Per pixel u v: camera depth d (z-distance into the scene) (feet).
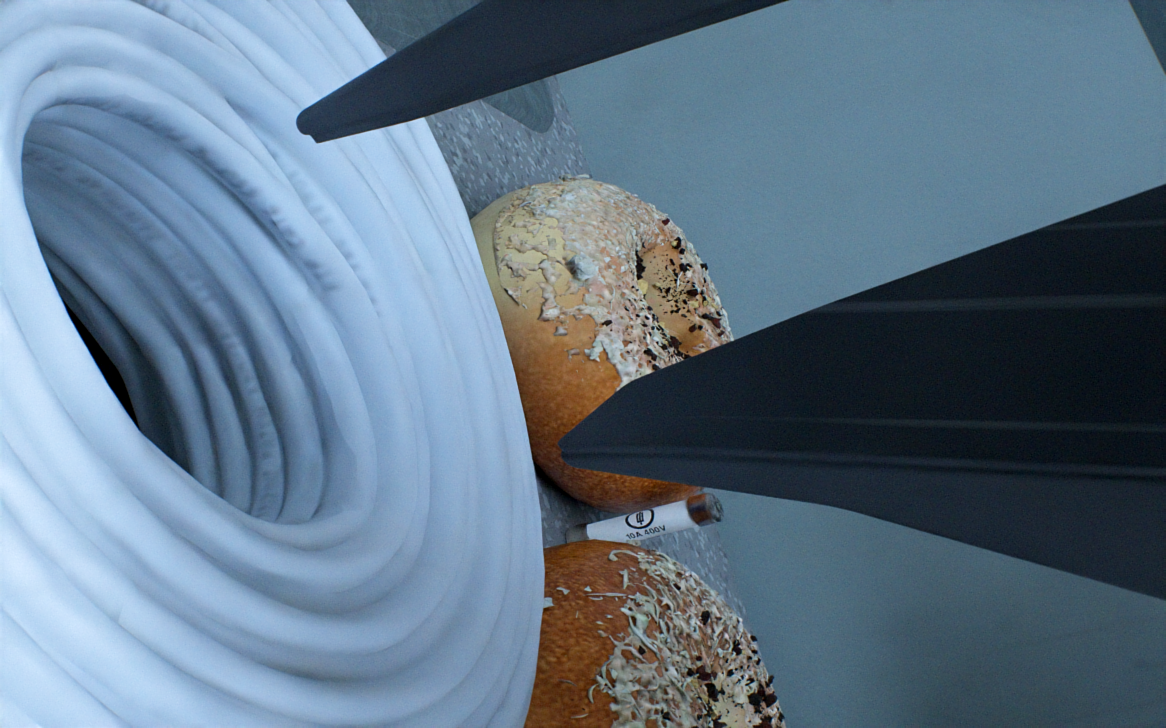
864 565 1.737
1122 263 0.462
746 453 0.458
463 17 0.397
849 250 1.801
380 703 0.630
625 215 1.436
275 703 0.578
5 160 0.574
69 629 0.505
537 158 1.732
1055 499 0.396
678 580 1.148
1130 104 1.713
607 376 1.322
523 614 0.793
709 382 0.503
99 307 0.856
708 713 1.071
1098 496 0.387
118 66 0.701
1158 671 1.609
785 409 0.468
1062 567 0.413
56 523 0.511
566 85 1.964
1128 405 0.398
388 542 0.708
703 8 0.348
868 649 1.720
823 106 1.840
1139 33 1.722
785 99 1.858
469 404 0.837
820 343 0.495
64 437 0.535
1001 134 1.760
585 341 1.320
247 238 0.794
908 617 1.710
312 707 0.593
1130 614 1.628
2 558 0.492
